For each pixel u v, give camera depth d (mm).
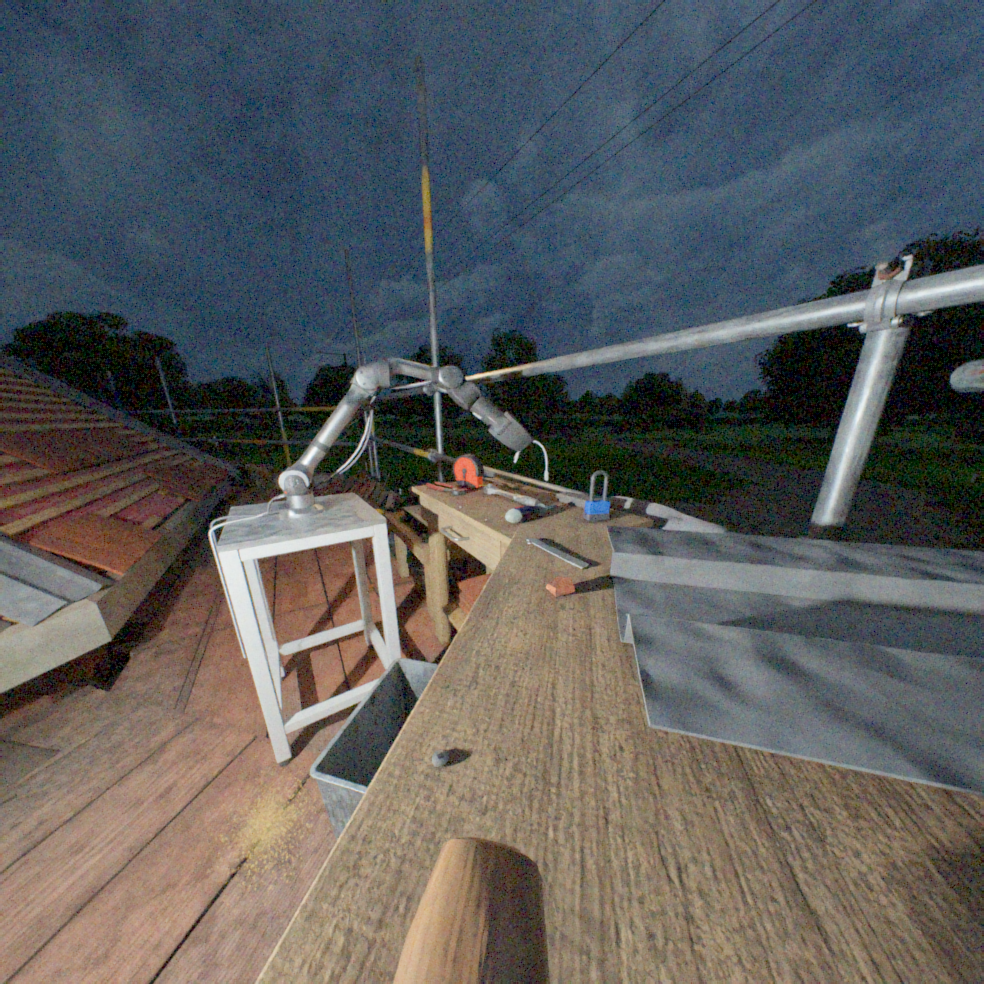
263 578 1900
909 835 124
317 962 96
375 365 857
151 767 877
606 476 772
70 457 1774
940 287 457
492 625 251
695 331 729
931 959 96
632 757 153
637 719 172
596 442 42834
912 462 24674
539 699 185
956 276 446
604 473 768
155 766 880
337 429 879
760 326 631
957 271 449
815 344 33897
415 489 1185
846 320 544
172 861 690
